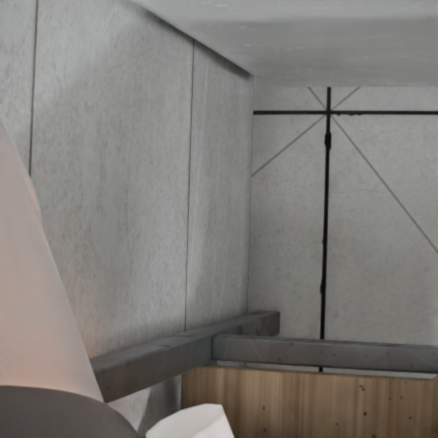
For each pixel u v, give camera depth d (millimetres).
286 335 1246
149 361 796
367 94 1220
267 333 1183
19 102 665
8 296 69
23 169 91
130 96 859
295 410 918
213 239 1111
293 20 817
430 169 1196
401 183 1207
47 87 705
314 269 1237
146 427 919
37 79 689
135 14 864
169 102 957
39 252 76
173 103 968
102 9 794
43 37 695
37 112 691
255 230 1260
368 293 1217
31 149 684
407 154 1205
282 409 922
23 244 75
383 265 1212
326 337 1231
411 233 1202
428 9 754
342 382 905
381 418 894
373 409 897
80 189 765
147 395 920
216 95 1107
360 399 900
